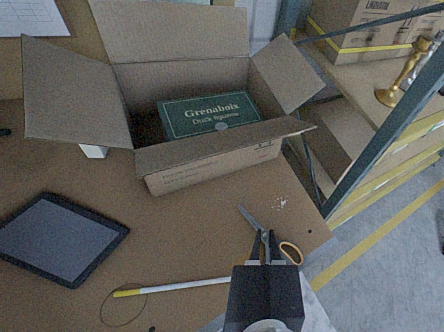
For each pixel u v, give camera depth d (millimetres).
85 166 518
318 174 1048
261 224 567
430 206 1979
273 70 629
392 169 1221
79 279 400
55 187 478
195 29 557
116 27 474
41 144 516
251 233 547
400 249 1647
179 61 570
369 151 645
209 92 684
